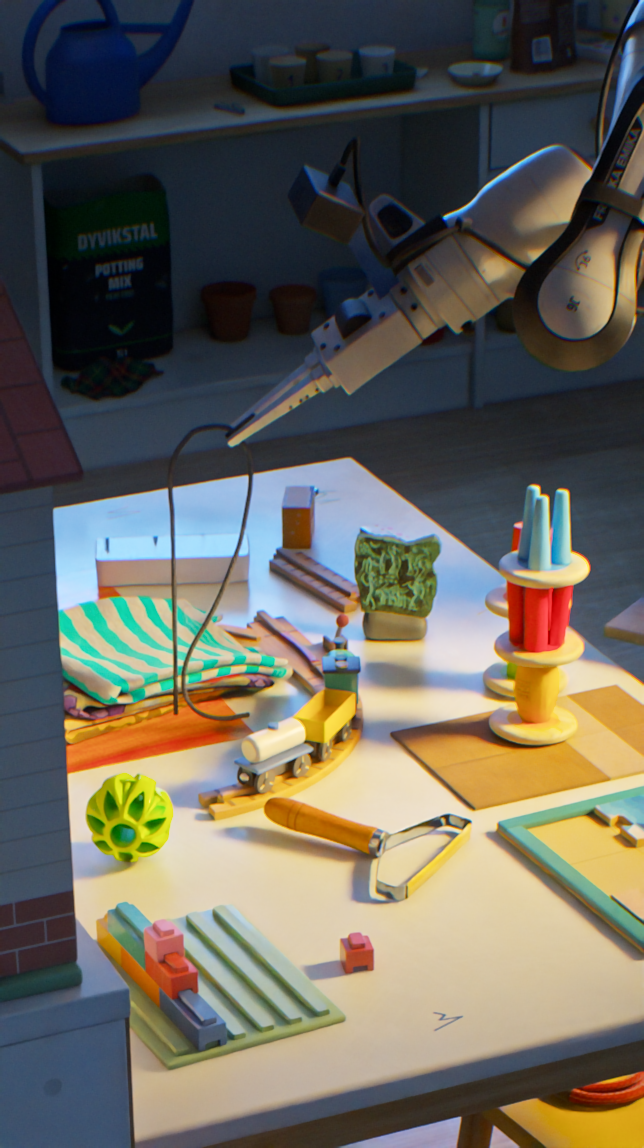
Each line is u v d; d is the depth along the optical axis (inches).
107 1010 71.81
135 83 182.40
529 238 93.55
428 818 97.35
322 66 184.77
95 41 179.66
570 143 190.02
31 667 67.35
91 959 72.98
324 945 90.40
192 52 192.18
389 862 94.83
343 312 96.15
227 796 98.34
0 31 186.94
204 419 191.78
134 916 88.37
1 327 66.05
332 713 101.37
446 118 191.55
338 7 194.10
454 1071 84.51
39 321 183.59
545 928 90.72
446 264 94.16
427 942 90.28
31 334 185.79
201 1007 85.18
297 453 191.77
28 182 179.33
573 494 183.57
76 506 123.06
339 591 113.17
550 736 101.01
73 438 189.17
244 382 191.16
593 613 167.50
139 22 189.86
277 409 97.43
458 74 186.05
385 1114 87.10
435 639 109.77
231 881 94.18
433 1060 84.44
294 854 95.57
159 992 86.74
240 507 122.16
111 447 190.45
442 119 192.15
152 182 191.91
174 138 179.61
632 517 179.90
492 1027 85.85
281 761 98.41
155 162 193.35
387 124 197.75
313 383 96.86
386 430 194.87
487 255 93.95
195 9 190.73
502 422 195.36
